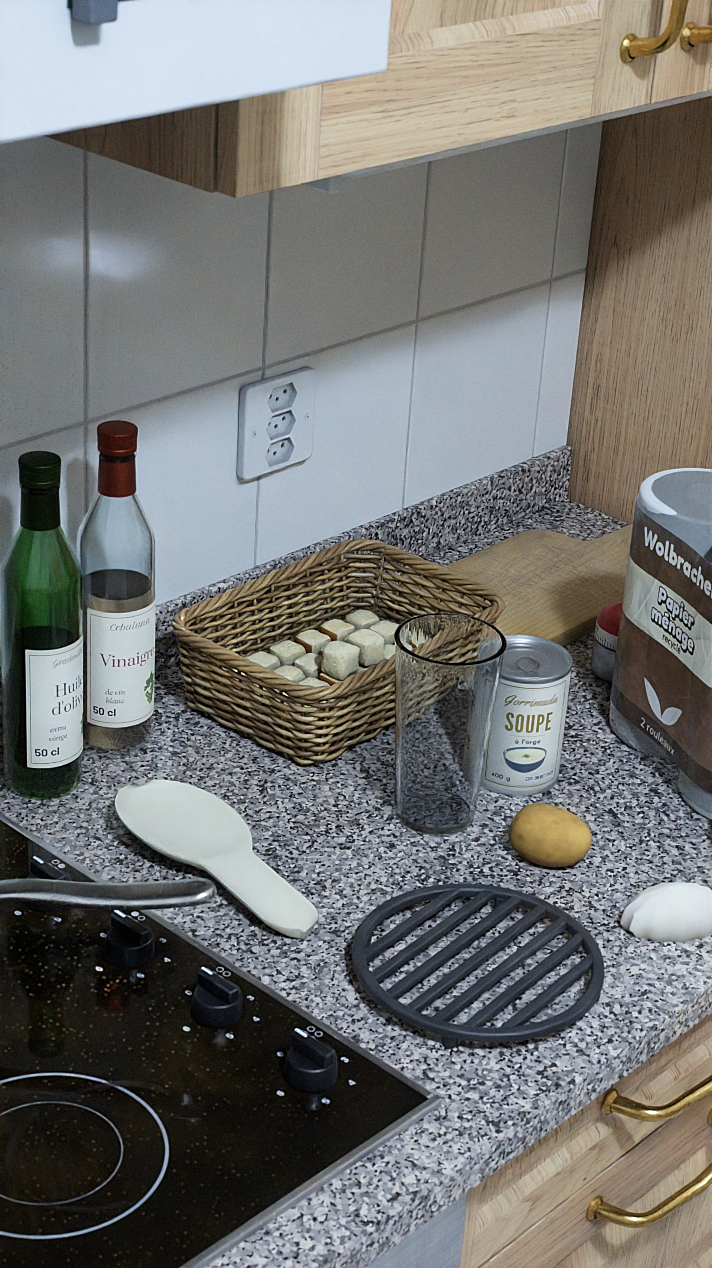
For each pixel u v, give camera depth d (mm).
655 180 2068
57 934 1511
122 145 1314
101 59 992
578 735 1820
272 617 1885
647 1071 1587
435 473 2093
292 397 1881
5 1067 1379
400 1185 1312
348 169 1324
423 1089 1383
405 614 1938
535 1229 1540
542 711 1692
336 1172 1311
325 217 1839
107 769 1725
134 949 1475
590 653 1956
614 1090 1549
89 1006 1441
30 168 1580
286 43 1077
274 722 1740
